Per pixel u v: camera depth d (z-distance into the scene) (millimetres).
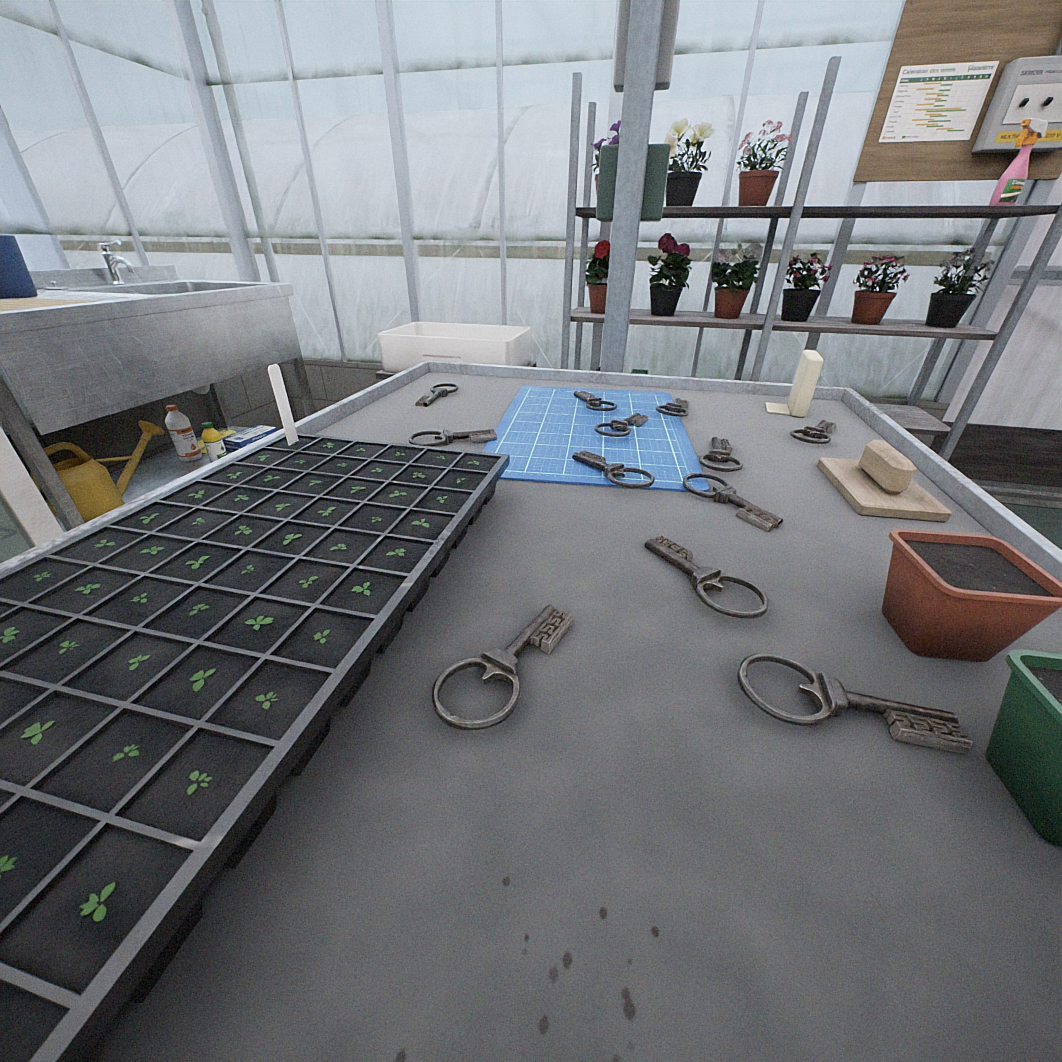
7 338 1198
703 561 447
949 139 1736
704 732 290
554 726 293
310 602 322
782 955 199
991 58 1618
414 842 235
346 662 273
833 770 270
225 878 221
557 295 3778
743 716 300
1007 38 1588
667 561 447
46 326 1266
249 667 272
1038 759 238
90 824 199
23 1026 147
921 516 515
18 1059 141
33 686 258
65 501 1381
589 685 320
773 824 245
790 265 1867
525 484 587
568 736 287
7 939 166
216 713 245
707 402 901
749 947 202
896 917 211
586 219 2101
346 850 232
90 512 1638
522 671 330
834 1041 178
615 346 1014
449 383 955
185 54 2146
